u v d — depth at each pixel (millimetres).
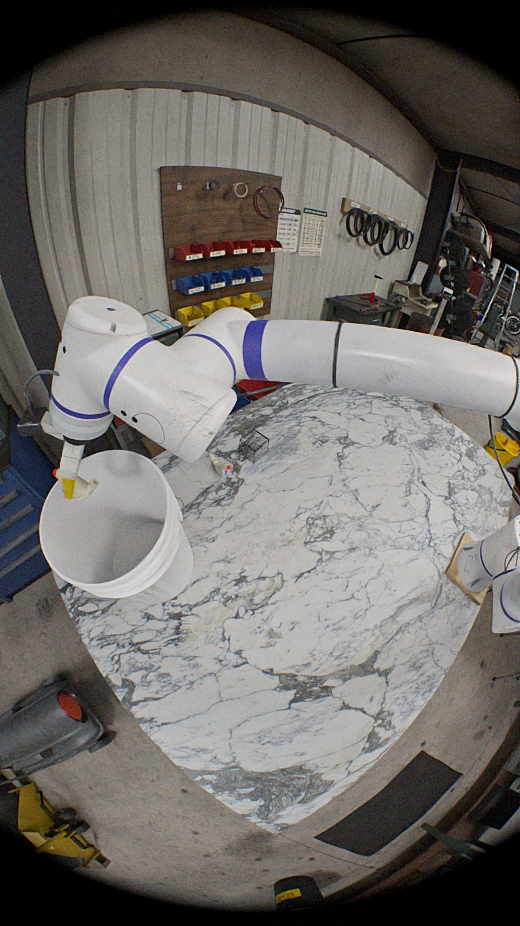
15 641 904
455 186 1431
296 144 840
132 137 443
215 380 274
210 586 684
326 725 432
